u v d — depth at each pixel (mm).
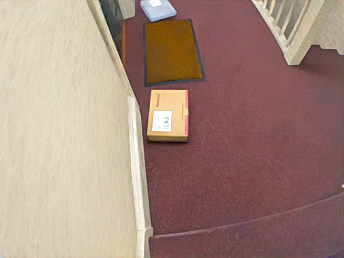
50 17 305
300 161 1017
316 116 1114
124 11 1466
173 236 752
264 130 1101
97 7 539
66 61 369
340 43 1733
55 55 326
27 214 204
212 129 1121
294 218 739
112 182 562
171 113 1072
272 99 1175
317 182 962
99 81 571
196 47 1359
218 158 1057
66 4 369
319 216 728
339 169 975
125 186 695
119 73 827
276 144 1065
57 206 274
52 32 314
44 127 277
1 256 141
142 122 1161
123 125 808
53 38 318
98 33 596
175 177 1031
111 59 737
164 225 941
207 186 1004
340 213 719
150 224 929
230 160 1048
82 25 463
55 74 323
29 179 223
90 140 453
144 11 1523
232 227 751
